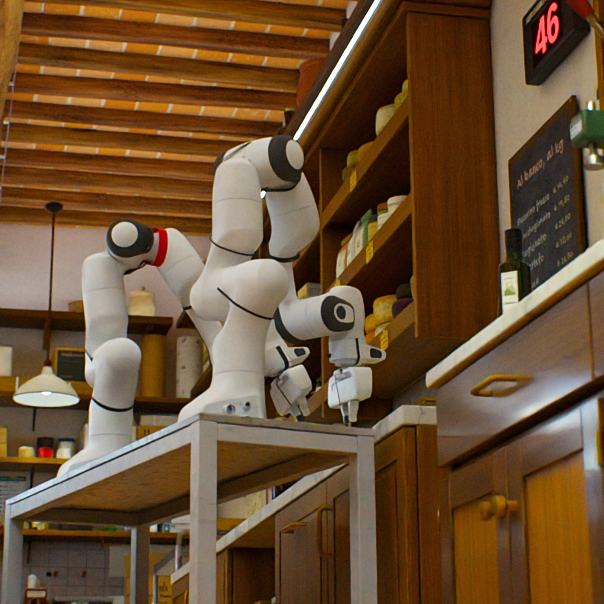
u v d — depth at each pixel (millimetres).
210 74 6740
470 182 4361
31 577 8055
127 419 3918
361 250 4838
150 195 8404
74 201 8318
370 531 3078
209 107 7253
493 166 4391
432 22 4477
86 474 3494
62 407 8564
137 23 6387
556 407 2259
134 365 3889
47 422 8576
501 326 2424
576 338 2163
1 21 5579
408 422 3059
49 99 7150
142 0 6089
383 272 4949
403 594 2990
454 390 2679
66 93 6906
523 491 2337
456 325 4229
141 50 6654
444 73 4439
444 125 4392
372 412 5249
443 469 3048
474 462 2622
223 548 4955
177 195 8196
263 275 3244
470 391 2474
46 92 6891
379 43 4688
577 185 3752
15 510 3930
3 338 8651
